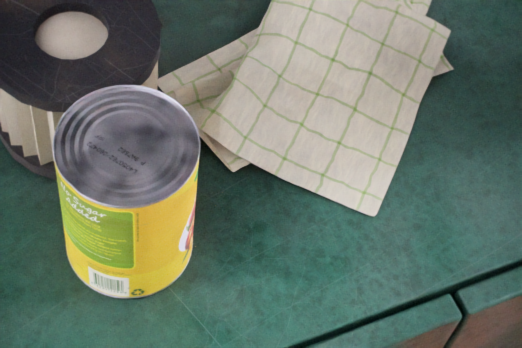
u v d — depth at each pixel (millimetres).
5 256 571
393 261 592
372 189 617
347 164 626
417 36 672
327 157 628
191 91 641
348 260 590
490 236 608
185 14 685
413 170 630
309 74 658
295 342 558
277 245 591
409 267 591
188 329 556
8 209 588
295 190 614
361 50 663
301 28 662
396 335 569
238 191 610
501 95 671
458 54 688
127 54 557
